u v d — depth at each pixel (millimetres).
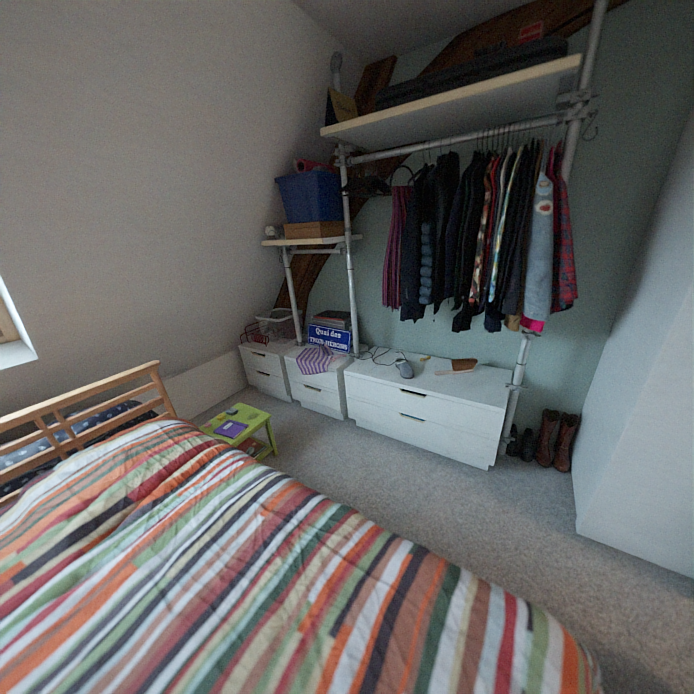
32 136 890
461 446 1773
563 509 1559
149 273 1551
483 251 1314
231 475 1255
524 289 1354
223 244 1799
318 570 885
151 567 928
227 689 664
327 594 824
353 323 2103
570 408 1857
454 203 1282
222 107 1233
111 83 935
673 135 1197
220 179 1467
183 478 1242
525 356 1572
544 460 1822
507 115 1312
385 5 1196
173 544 995
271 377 2564
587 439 1596
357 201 1993
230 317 2456
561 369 1789
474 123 1393
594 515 1349
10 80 788
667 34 1106
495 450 1657
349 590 831
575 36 1224
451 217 1310
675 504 1150
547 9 1210
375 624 760
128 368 1963
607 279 1497
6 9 710
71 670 709
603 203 1388
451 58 1432
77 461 1179
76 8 784
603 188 1368
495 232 1257
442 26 1346
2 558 920
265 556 937
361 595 818
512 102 1168
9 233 1012
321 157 1894
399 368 1989
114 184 1141
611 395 1373
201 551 956
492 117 1326
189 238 1581
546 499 1619
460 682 653
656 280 1143
